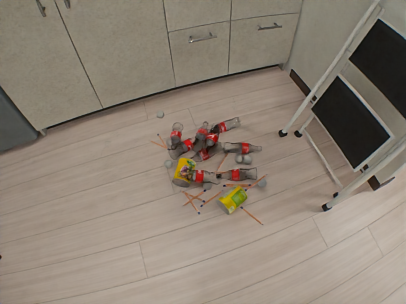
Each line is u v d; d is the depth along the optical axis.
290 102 1.271
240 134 1.155
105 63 0.976
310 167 1.044
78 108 1.109
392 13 0.626
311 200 0.956
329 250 0.835
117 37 0.902
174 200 0.975
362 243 0.838
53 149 1.131
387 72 0.628
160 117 1.205
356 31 0.706
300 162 1.060
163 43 1.004
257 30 1.105
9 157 1.109
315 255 0.830
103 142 1.147
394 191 0.955
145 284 0.789
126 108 1.271
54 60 0.863
